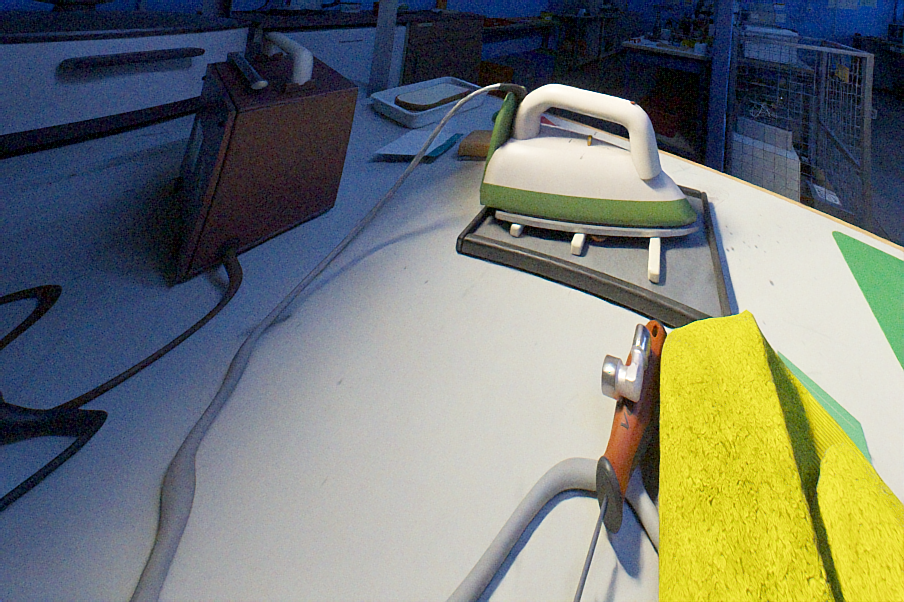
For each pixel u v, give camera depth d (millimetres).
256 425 217
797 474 184
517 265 287
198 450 213
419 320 254
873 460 222
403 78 1830
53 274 322
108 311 287
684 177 445
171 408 230
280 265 302
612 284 268
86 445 224
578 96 348
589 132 554
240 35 621
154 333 267
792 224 385
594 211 311
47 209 395
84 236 356
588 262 291
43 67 482
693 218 324
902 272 349
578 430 207
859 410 239
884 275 340
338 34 1535
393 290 274
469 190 384
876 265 349
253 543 186
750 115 1630
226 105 307
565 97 349
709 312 265
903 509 187
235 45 613
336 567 178
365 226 335
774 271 319
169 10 1500
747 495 178
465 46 2191
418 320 254
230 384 230
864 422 235
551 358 234
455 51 2119
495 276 283
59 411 234
